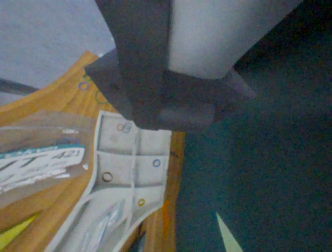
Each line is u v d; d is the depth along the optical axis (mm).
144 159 260
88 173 160
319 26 111
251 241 118
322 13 111
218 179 162
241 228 123
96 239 150
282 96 104
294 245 100
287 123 98
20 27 695
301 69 104
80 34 863
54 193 141
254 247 117
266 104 111
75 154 148
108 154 189
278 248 106
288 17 105
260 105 116
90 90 205
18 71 619
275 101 106
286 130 98
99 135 197
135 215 182
